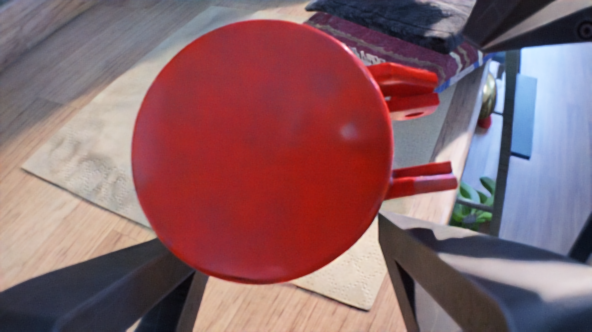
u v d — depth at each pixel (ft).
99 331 0.226
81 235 0.804
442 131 0.937
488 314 0.192
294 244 0.256
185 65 0.276
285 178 0.260
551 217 4.359
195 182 0.268
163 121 0.275
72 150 0.983
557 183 4.686
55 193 0.890
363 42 1.105
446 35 0.953
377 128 0.255
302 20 1.338
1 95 1.220
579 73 6.250
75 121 1.065
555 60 6.531
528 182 4.739
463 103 1.002
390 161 0.254
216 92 0.271
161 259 0.312
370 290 0.684
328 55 0.264
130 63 1.249
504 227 4.340
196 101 0.273
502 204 3.709
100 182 0.899
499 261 0.233
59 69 1.282
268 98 0.266
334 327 0.647
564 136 5.234
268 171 0.262
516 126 3.689
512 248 0.251
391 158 0.254
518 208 4.494
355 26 1.137
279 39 0.269
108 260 0.296
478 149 5.176
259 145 0.264
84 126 1.046
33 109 1.135
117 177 0.906
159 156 0.273
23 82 1.257
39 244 0.793
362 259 0.726
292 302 0.683
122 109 1.080
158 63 1.225
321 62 0.264
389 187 0.270
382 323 0.645
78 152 0.976
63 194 0.886
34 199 0.882
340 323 0.651
